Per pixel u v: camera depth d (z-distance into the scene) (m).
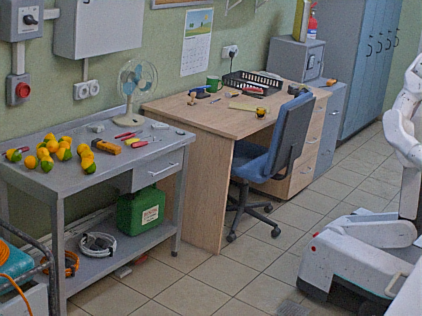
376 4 4.680
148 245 2.896
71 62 2.666
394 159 4.930
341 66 4.724
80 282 2.523
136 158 2.542
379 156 4.958
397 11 5.304
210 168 3.074
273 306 2.831
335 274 2.742
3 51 2.302
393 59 5.676
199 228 3.240
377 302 2.605
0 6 2.204
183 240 3.341
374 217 2.874
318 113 3.867
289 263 3.220
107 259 2.722
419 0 5.332
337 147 5.052
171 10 3.184
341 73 4.743
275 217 3.719
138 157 2.552
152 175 2.655
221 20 3.652
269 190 3.932
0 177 2.422
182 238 3.340
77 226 2.913
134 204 2.861
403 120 2.170
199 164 3.110
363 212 3.068
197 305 2.781
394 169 4.711
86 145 2.464
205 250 3.262
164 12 3.137
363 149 5.078
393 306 1.496
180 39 3.345
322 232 2.820
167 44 3.256
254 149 3.547
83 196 3.049
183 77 3.497
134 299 2.771
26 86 2.399
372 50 4.938
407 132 2.206
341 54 4.693
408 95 2.191
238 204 3.562
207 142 3.037
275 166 3.133
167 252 3.203
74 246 2.792
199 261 3.152
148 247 2.902
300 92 3.593
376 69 5.219
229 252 3.270
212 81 3.529
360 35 4.550
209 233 3.208
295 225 3.644
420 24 5.400
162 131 2.885
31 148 2.521
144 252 3.180
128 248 2.835
